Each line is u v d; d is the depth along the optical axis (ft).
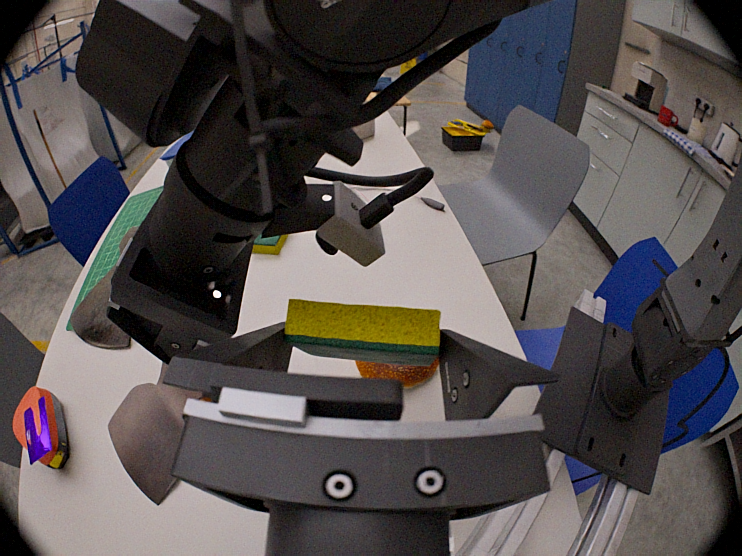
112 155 8.885
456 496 0.196
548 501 0.779
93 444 0.852
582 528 0.663
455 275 1.479
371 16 0.218
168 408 0.968
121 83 0.242
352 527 0.188
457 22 0.210
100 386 1.044
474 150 7.881
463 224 3.307
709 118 2.585
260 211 0.393
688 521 1.661
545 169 2.950
